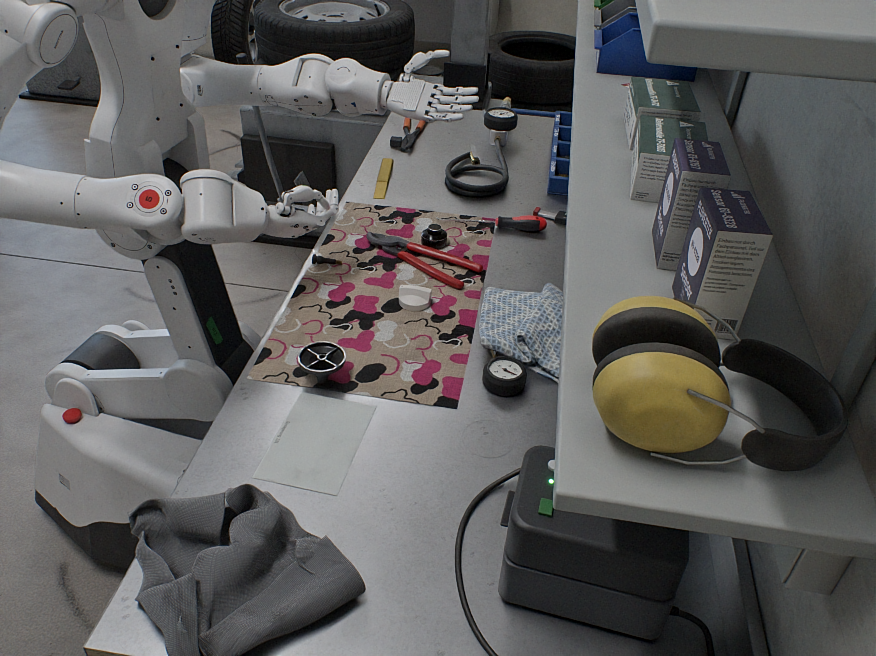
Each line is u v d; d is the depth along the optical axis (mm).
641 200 895
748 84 1087
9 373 2437
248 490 901
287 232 1236
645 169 872
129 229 1105
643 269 773
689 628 826
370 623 814
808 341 686
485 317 1241
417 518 928
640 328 572
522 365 1126
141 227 1087
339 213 1536
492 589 853
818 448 532
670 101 998
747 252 628
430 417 1071
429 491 963
